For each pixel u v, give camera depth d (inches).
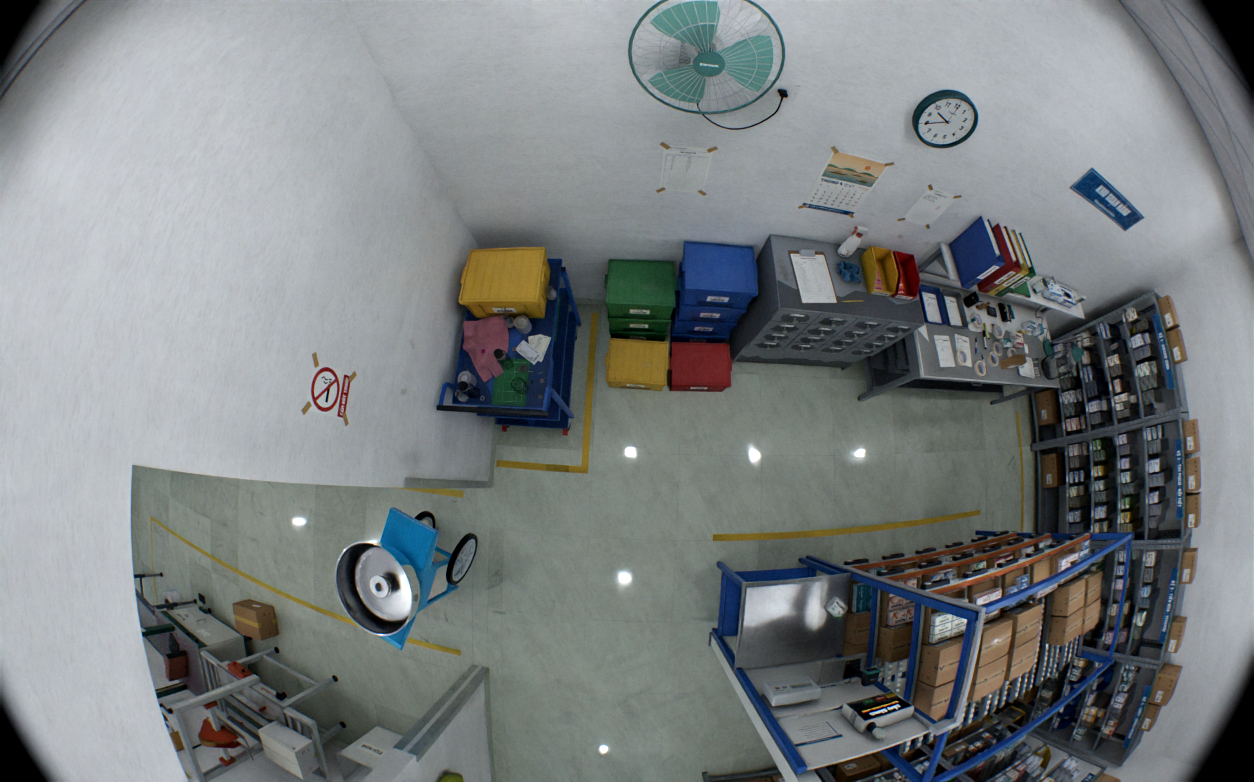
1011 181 43.76
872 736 36.07
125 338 13.28
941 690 39.29
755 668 68.30
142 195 12.24
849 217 67.91
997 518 97.28
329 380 41.20
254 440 28.65
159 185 13.66
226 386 24.97
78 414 8.80
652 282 90.21
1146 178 20.82
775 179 61.51
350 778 61.41
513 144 56.85
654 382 102.82
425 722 58.61
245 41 15.84
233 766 37.72
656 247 87.17
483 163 60.89
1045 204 44.39
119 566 10.50
